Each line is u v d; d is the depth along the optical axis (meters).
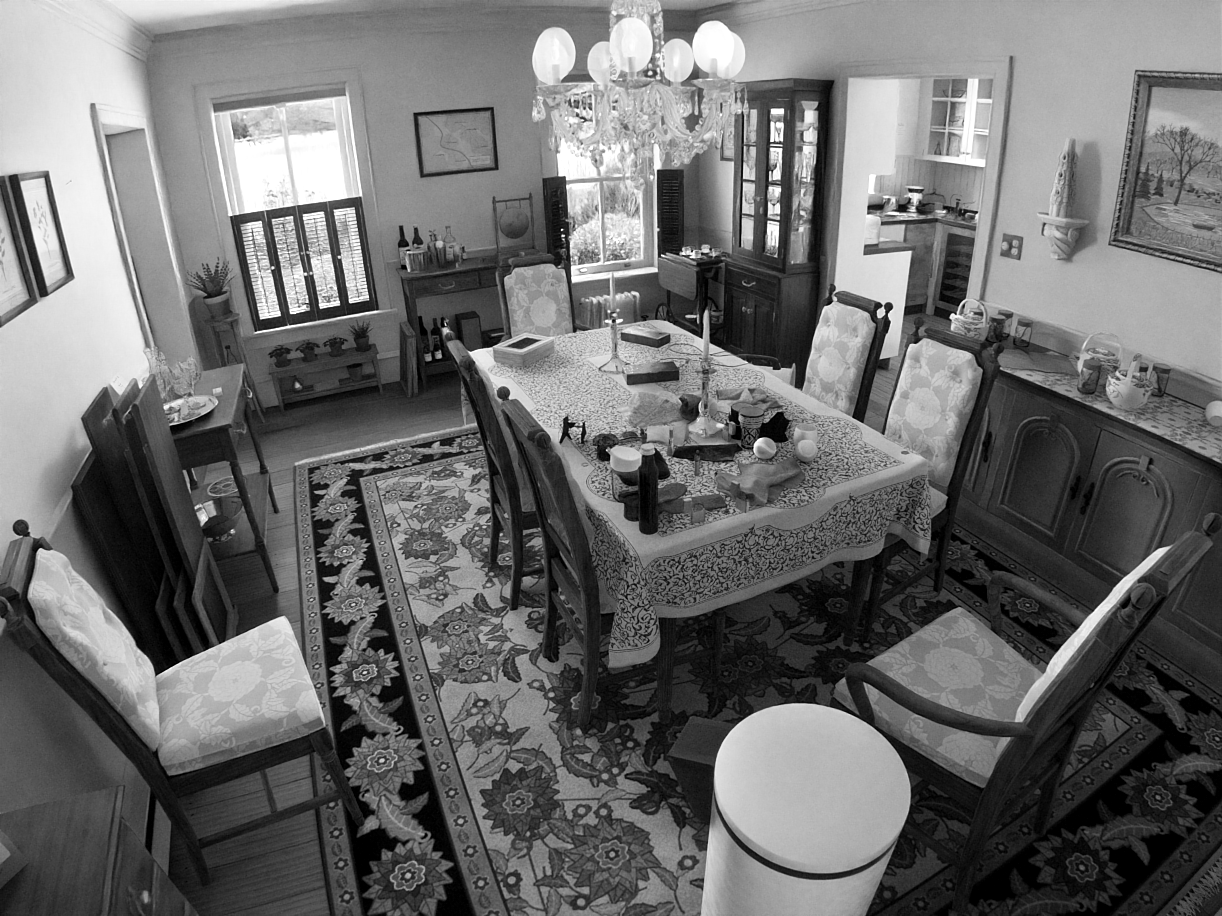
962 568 2.702
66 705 1.419
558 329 3.629
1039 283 2.866
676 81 2.064
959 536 2.909
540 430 1.669
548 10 4.241
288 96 3.922
